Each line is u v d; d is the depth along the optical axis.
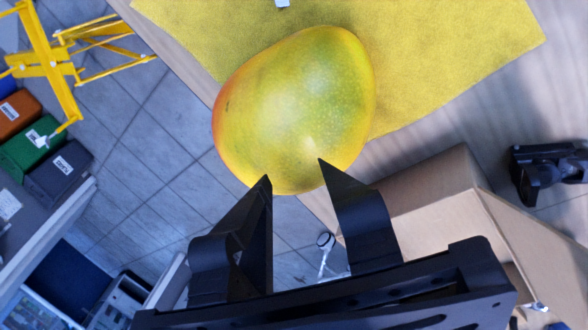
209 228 2.308
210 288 0.120
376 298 0.103
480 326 0.093
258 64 0.206
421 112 0.273
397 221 0.371
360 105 0.201
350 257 0.111
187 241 2.577
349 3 0.232
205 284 0.123
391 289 0.100
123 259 3.528
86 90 1.736
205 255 0.128
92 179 2.388
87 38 1.372
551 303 0.258
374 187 0.337
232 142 0.218
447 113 0.267
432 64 0.243
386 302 0.107
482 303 0.083
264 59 0.205
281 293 0.113
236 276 0.129
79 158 2.098
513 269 0.349
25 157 1.795
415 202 0.271
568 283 0.183
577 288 0.173
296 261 2.237
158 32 0.300
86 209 2.928
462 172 0.251
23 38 1.605
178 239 2.610
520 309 0.412
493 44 0.215
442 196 0.250
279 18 0.257
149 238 2.814
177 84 1.499
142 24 0.298
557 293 0.221
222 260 0.126
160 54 0.318
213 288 0.120
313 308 0.105
